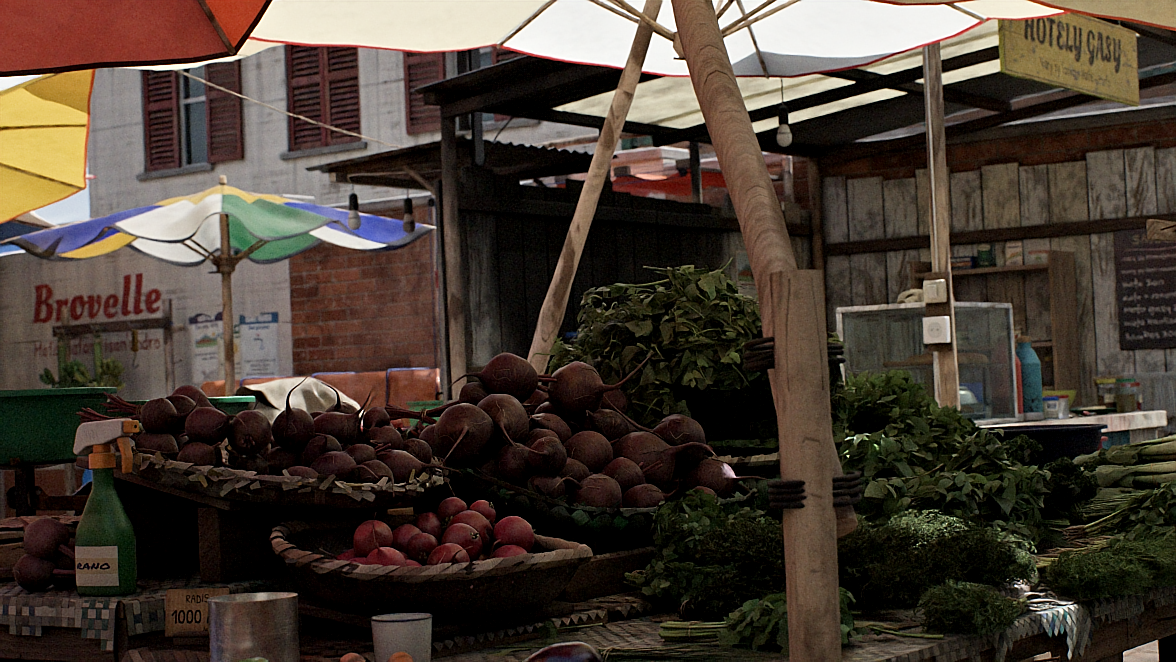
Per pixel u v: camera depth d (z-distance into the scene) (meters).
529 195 8.379
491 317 8.128
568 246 5.503
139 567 2.834
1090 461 3.972
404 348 11.968
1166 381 9.162
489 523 2.749
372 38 6.096
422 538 2.663
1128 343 9.339
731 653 2.178
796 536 1.953
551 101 8.336
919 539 2.902
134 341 12.872
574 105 8.475
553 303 5.495
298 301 12.467
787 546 1.963
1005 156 9.757
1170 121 9.286
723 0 5.860
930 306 6.623
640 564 2.941
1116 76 7.870
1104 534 3.238
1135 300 9.320
